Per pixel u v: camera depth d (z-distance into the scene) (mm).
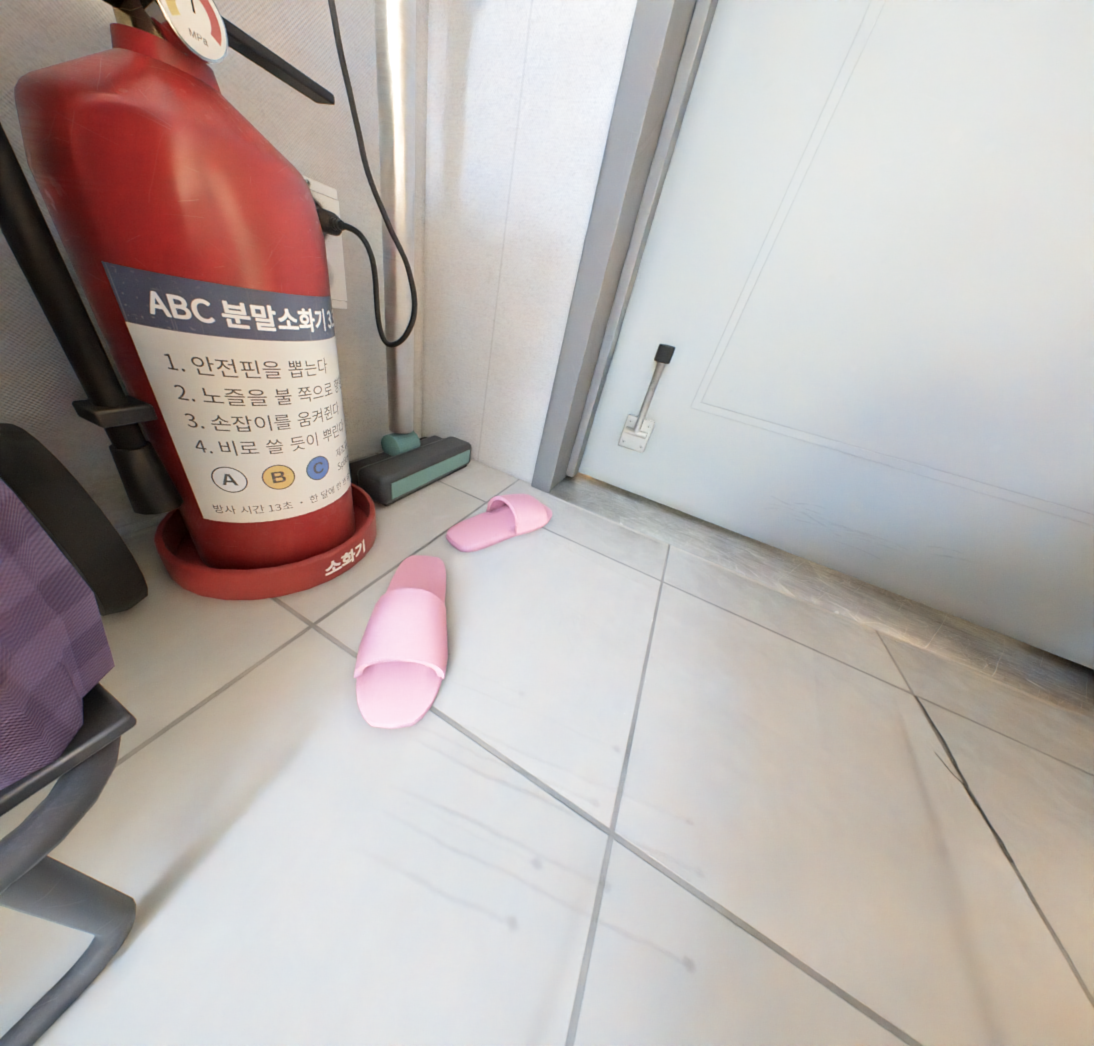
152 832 188
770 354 492
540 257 479
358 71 381
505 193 466
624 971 180
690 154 445
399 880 192
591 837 224
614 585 443
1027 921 233
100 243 193
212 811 200
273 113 334
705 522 640
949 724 361
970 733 357
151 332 217
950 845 263
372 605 343
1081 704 421
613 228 419
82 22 233
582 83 387
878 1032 180
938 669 431
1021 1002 200
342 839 201
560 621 374
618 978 178
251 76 312
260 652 282
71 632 122
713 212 458
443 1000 162
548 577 431
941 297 402
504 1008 164
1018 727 377
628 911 199
